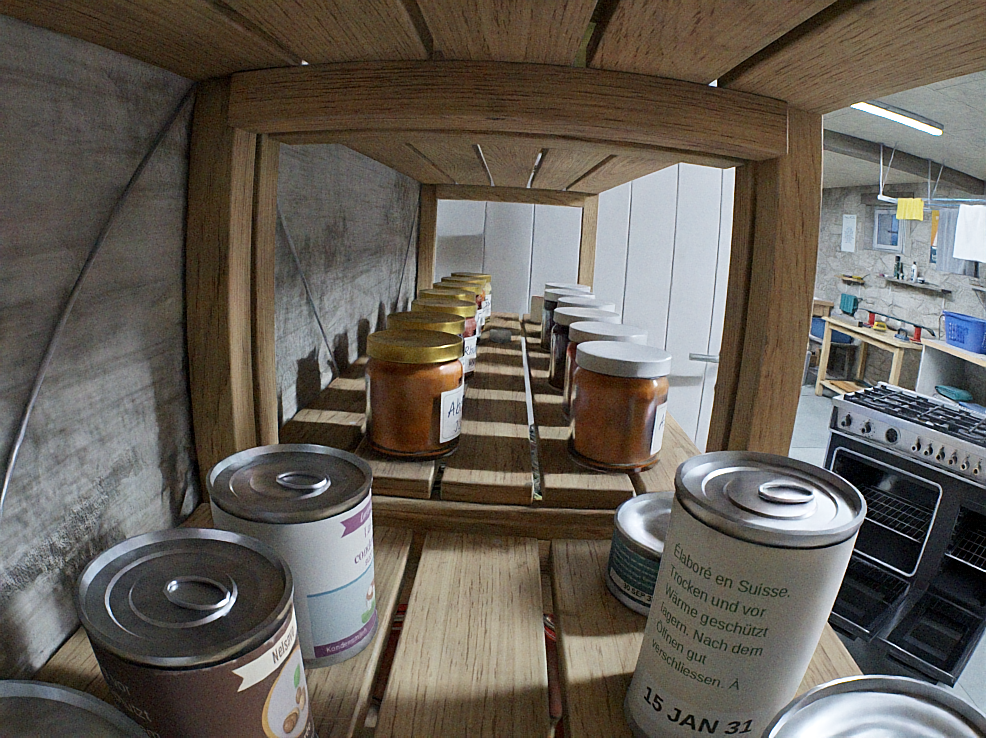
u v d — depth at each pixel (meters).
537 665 0.249
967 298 3.616
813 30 0.179
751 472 0.212
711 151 0.331
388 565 0.327
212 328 0.348
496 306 1.505
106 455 0.270
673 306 1.472
